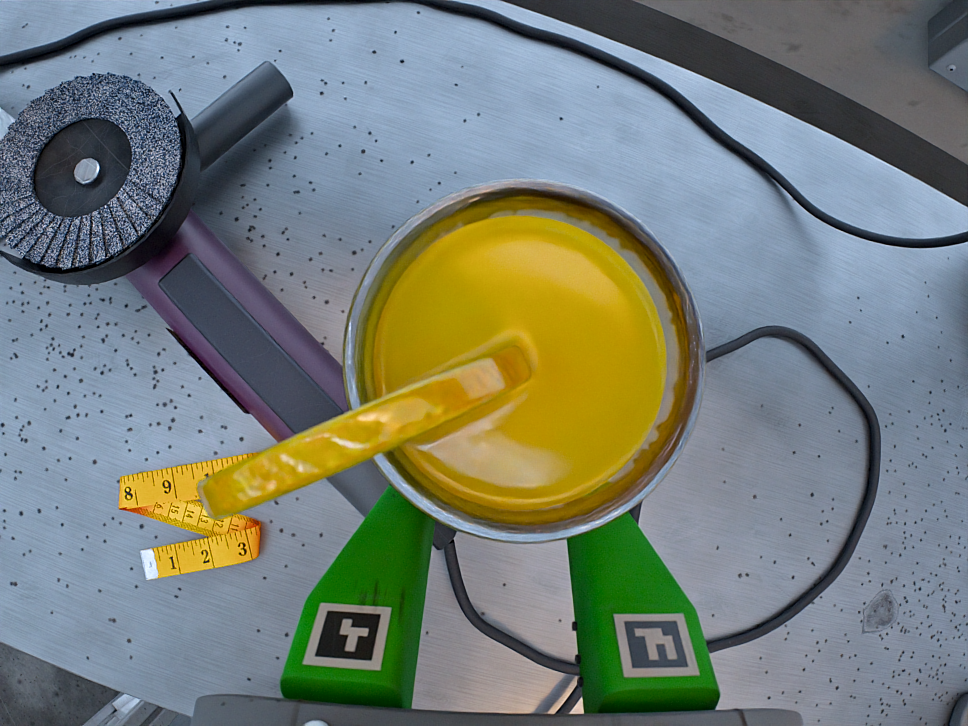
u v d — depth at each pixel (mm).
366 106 400
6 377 345
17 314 350
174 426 358
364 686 115
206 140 347
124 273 297
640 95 432
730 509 402
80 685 1097
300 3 404
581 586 151
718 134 431
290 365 299
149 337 362
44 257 278
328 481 338
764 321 423
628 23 439
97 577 339
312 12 404
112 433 352
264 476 90
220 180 380
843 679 399
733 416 410
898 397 433
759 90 449
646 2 440
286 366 299
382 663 119
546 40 426
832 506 413
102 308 360
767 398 416
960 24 318
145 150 291
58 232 280
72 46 376
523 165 411
